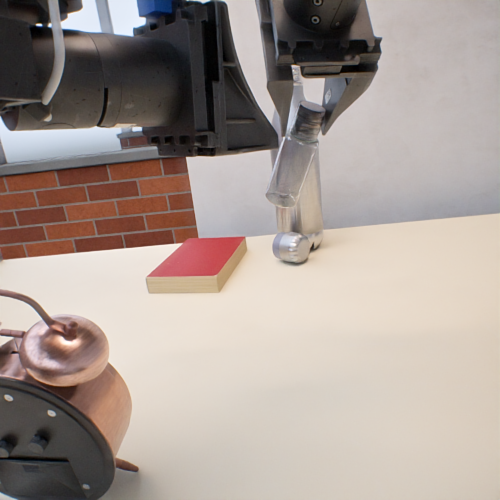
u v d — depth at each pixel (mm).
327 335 476
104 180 1825
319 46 322
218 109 301
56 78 226
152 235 1898
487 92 826
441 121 847
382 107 843
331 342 462
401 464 305
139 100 274
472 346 427
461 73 817
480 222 776
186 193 1830
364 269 636
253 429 353
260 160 885
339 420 352
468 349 423
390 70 820
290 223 709
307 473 307
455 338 443
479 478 287
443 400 360
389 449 318
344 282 601
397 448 318
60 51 221
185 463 328
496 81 819
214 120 301
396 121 850
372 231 797
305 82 833
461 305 505
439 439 322
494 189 887
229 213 925
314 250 736
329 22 317
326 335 476
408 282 578
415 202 902
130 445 352
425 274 596
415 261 642
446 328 463
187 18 280
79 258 843
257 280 642
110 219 1881
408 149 867
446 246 685
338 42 327
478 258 627
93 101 256
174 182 1816
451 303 512
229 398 394
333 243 759
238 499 293
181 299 609
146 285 637
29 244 1934
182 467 324
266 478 307
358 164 880
